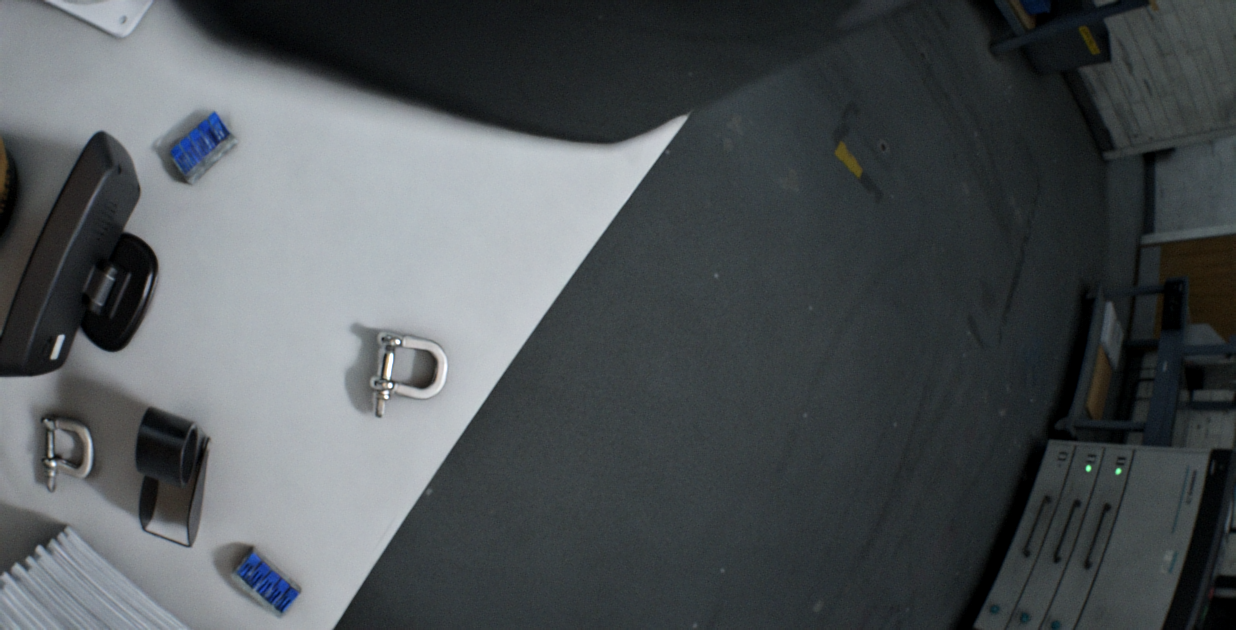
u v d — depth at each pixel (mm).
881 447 1615
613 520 1260
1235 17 1311
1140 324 2633
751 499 1413
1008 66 2139
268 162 243
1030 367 2039
